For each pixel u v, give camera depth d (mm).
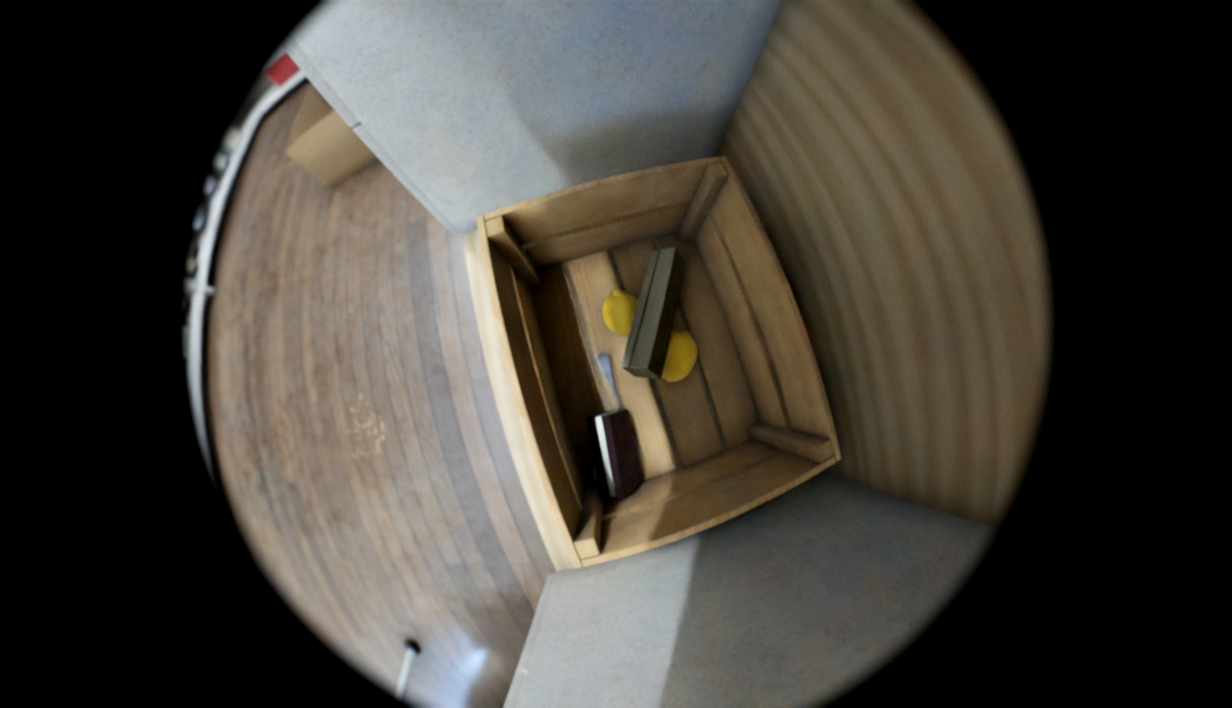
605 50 262
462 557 503
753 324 403
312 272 624
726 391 471
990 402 138
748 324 417
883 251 249
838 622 146
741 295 413
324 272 624
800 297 426
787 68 265
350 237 646
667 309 423
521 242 392
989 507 119
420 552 497
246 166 742
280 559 417
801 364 311
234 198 698
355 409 558
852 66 183
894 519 233
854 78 190
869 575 179
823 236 337
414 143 290
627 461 403
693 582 303
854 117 216
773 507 413
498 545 516
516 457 450
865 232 267
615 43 255
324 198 675
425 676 387
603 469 395
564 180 482
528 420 275
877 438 307
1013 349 113
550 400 397
